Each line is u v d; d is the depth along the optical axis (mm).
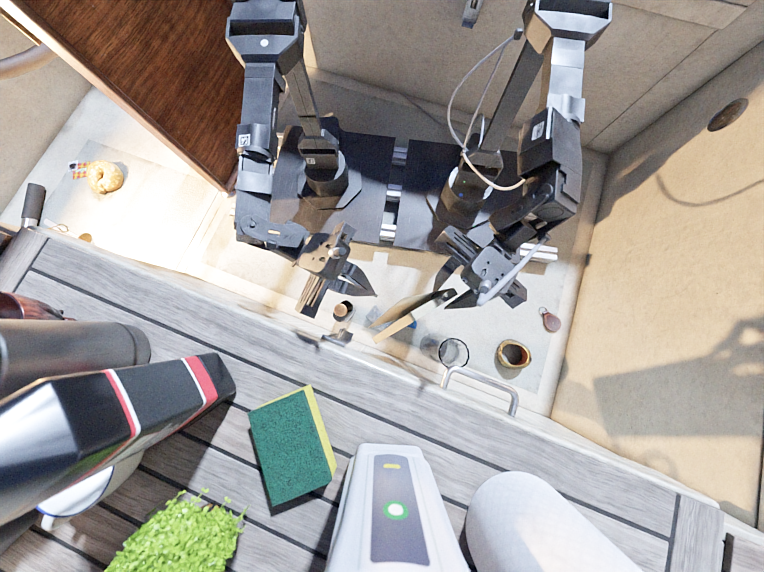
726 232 438
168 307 329
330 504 281
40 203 822
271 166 323
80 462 143
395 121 864
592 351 618
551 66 309
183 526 222
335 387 304
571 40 316
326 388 304
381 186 765
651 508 271
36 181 854
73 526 282
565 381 666
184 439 297
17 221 826
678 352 444
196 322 324
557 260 754
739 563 260
